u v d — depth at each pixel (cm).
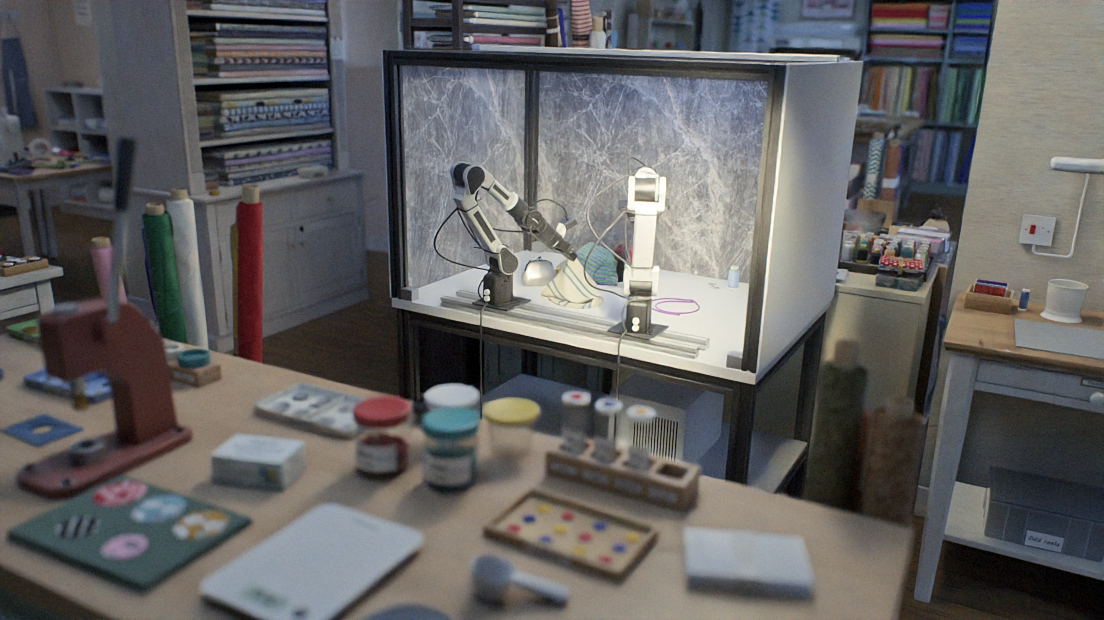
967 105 943.7
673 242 304.9
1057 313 242.7
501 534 110.9
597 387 346.9
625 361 233.0
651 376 230.1
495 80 298.0
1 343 176.4
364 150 618.6
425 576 103.6
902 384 287.6
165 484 123.2
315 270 475.2
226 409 148.2
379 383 393.5
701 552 106.5
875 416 122.6
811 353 284.8
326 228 478.3
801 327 247.0
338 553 104.7
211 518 112.4
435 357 374.9
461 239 296.4
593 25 381.7
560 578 103.9
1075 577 261.0
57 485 118.6
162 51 390.1
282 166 459.5
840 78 236.9
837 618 97.9
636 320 227.9
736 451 224.2
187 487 122.5
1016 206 256.6
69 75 748.6
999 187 257.4
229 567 101.4
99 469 123.2
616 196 311.7
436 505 119.5
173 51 386.9
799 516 119.0
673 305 268.1
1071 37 239.6
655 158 300.4
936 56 923.1
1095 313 250.5
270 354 425.7
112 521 111.4
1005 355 217.5
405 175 258.7
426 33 598.4
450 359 371.3
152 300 214.4
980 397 275.1
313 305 479.2
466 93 284.8
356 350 434.1
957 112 927.8
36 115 743.5
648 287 228.3
